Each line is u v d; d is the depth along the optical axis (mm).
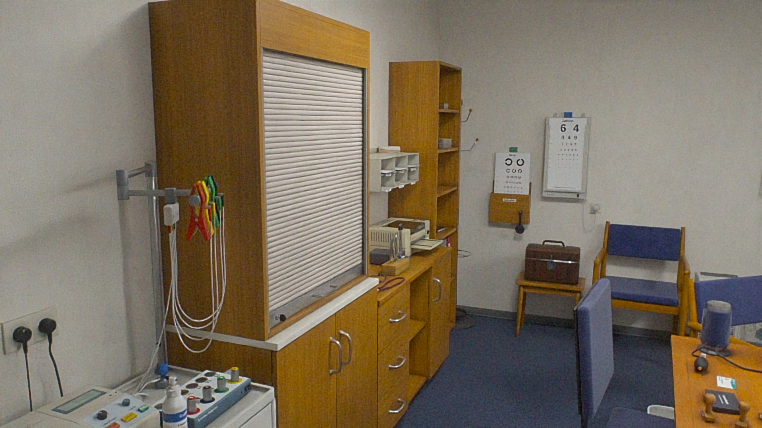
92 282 1679
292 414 1927
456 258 4255
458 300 4866
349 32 2226
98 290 1701
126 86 1748
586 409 1875
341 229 2323
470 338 4292
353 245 2440
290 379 1900
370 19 3369
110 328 1751
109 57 1683
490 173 4610
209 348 1908
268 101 1787
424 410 3224
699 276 3915
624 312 4376
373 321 2539
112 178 1723
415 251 3416
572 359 3921
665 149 4111
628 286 3959
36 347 1525
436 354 3516
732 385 1891
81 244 1636
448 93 4099
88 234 1656
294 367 1919
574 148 4263
